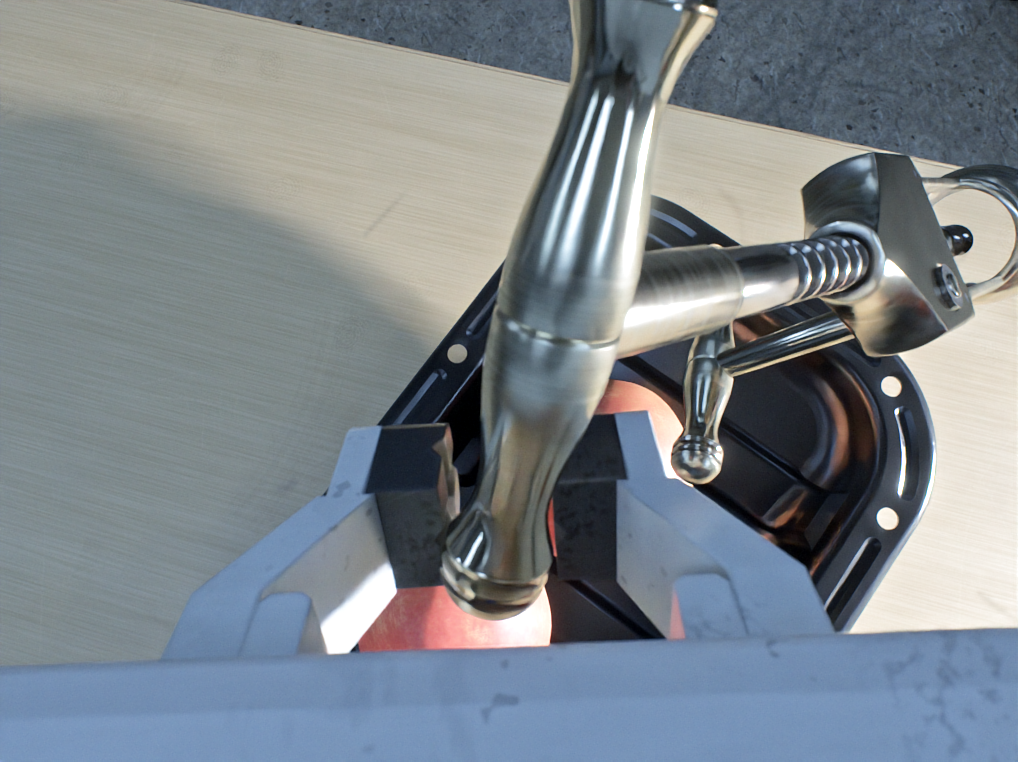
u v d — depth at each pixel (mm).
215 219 413
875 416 326
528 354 71
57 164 425
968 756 50
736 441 353
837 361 331
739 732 53
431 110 420
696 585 74
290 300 402
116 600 374
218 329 400
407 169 414
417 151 415
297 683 60
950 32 1243
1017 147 1197
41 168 425
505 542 82
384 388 389
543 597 314
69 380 399
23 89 436
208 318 402
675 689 56
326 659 63
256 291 404
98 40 440
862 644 59
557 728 54
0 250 416
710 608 72
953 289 141
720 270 89
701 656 59
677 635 74
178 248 411
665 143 409
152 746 56
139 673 63
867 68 1237
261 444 387
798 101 1231
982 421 371
